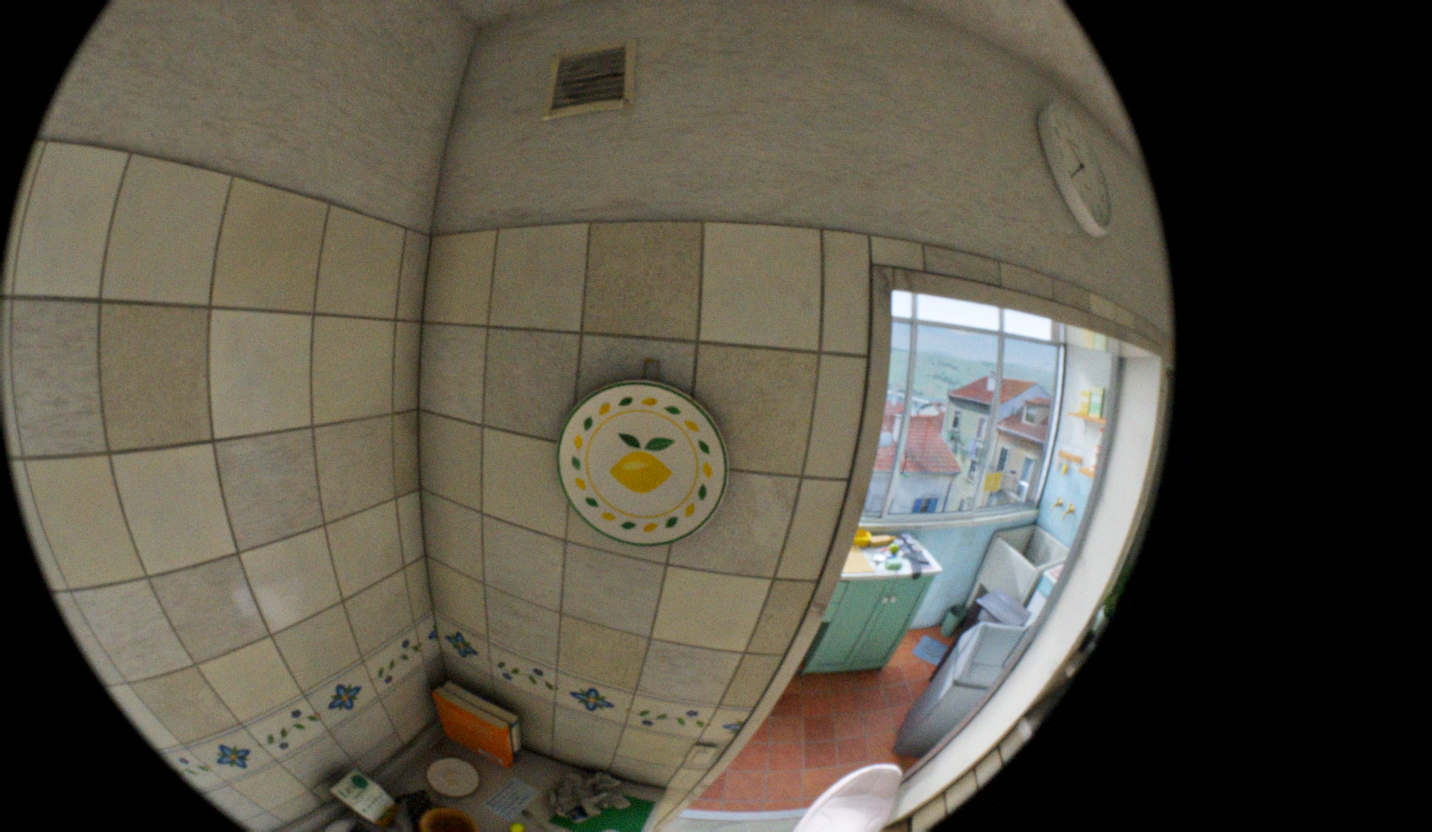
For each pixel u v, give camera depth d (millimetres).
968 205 278
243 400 293
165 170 156
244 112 231
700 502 403
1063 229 178
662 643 427
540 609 501
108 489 100
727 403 408
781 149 384
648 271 444
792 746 815
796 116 373
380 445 506
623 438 447
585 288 475
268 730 159
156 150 137
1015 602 567
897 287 323
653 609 434
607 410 446
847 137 347
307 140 330
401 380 546
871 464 333
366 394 479
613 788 393
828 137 358
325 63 309
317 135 341
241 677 178
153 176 143
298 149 321
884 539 1473
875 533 1589
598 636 464
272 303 327
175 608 135
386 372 515
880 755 477
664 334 436
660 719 417
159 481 172
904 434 1594
